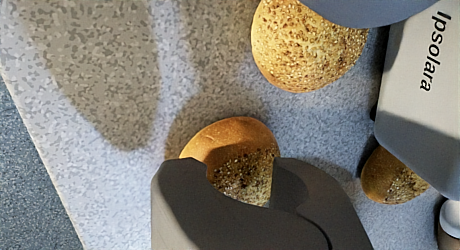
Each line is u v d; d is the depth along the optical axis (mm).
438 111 272
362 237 156
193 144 262
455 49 245
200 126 273
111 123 242
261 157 268
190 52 241
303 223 163
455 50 245
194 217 162
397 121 309
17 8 189
